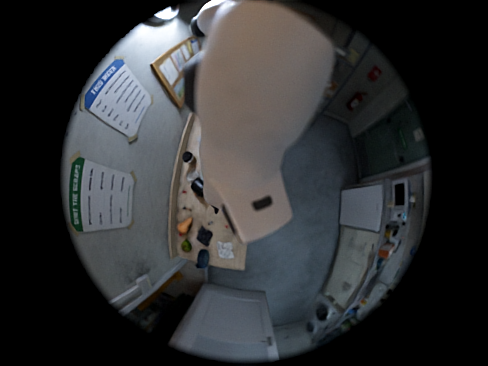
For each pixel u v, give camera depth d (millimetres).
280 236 1404
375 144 1111
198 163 693
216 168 88
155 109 364
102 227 133
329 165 1579
